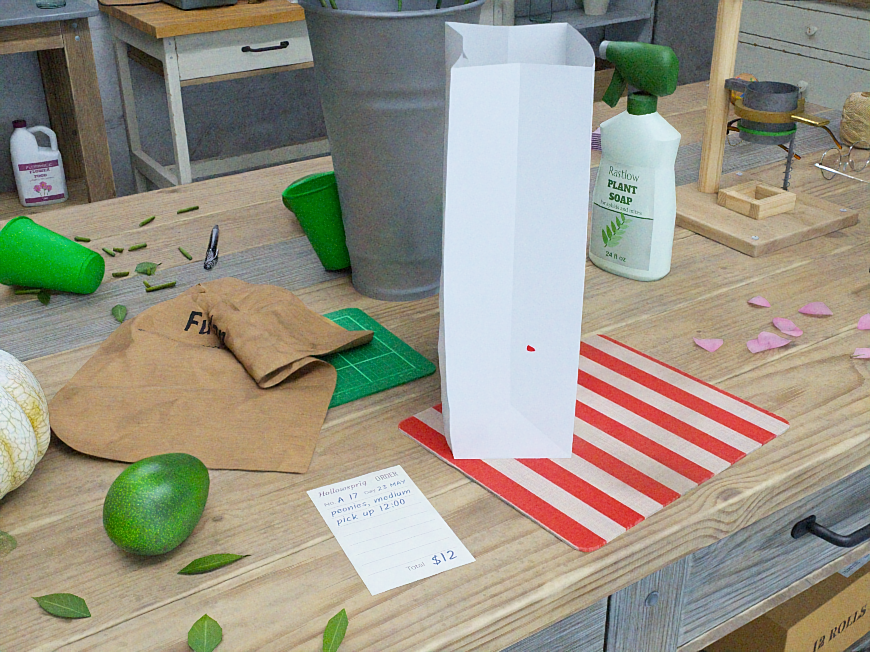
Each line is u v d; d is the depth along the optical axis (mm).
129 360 1036
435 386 1011
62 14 3213
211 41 3376
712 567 931
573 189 788
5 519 830
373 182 1103
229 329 1043
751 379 1019
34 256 1176
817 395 991
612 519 819
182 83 3376
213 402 966
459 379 860
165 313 1104
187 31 3287
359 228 1147
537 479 867
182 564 780
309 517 829
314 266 1272
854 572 1613
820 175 1559
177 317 1105
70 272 1175
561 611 770
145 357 1034
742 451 902
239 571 773
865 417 955
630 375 1021
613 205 1206
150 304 1180
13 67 3608
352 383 1011
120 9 3486
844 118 1668
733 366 1042
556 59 905
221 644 706
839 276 1233
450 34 878
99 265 1204
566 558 782
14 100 3651
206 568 771
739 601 983
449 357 849
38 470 890
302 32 3540
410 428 939
